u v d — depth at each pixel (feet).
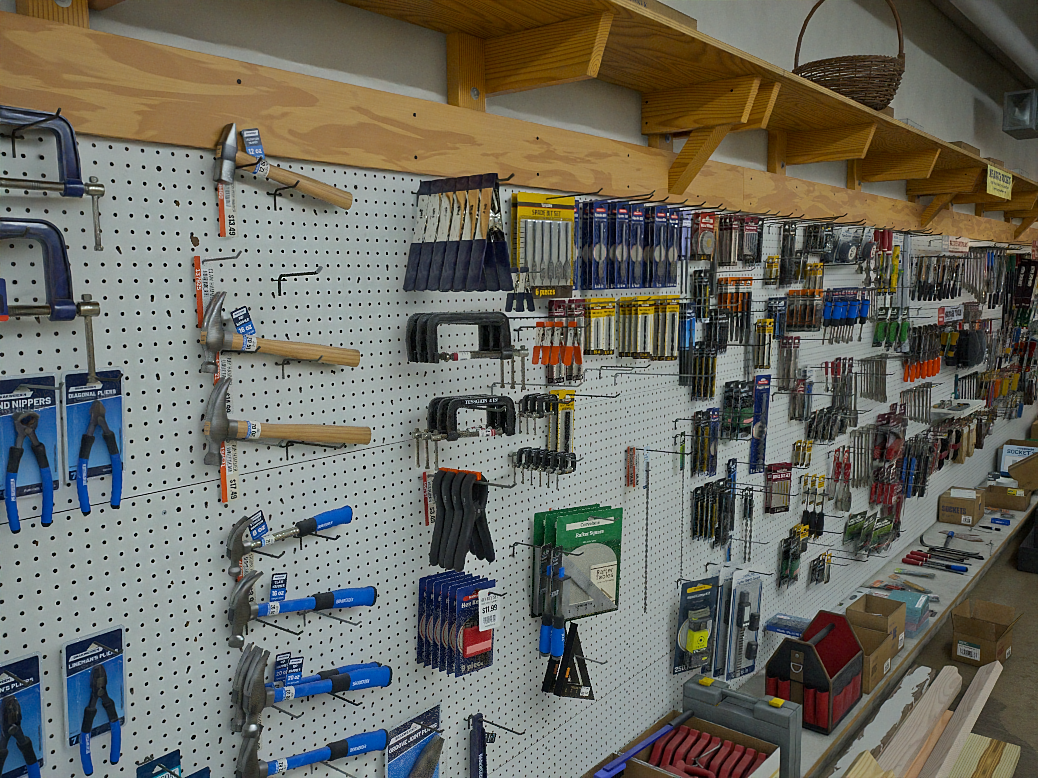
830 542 13.158
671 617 9.360
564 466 6.662
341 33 5.634
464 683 6.789
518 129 6.718
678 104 8.217
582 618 8.017
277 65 5.281
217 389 4.842
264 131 4.982
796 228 11.205
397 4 5.662
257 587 5.243
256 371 5.130
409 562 6.227
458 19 6.004
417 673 6.372
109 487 4.497
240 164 4.781
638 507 8.657
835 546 13.311
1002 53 19.474
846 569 13.795
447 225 5.765
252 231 5.042
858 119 10.061
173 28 4.758
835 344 12.681
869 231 12.015
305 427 5.271
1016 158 22.617
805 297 11.042
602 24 5.887
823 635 10.295
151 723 4.772
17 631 4.197
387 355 5.922
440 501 6.054
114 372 4.388
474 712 6.909
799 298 11.098
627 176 7.955
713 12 9.466
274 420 5.252
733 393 9.749
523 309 6.578
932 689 12.107
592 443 7.939
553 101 7.401
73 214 4.261
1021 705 12.135
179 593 4.846
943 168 14.838
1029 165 24.058
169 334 4.692
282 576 5.272
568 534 7.150
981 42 18.524
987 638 13.176
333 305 5.535
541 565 6.902
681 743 9.063
